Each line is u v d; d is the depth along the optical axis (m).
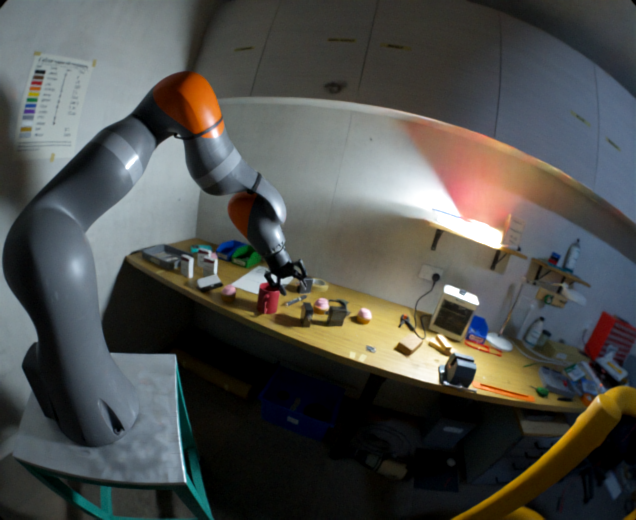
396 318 1.083
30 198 0.462
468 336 0.983
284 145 1.225
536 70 0.519
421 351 0.857
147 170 1.023
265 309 0.891
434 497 0.781
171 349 1.483
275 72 0.871
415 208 1.107
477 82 0.643
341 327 0.928
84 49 0.392
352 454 0.995
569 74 0.447
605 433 0.136
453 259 1.104
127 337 1.141
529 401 0.589
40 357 0.203
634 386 0.426
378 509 0.738
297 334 0.827
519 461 0.660
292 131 1.193
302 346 0.800
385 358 0.786
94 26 0.358
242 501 0.693
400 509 0.732
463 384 0.628
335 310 0.895
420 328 1.030
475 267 1.075
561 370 0.763
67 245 0.218
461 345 0.936
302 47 0.805
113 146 0.285
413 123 1.003
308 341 0.802
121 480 0.226
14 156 0.331
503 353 0.903
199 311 1.732
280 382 1.413
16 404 0.364
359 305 1.139
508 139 0.668
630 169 0.421
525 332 1.041
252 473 0.849
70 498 0.174
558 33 0.447
